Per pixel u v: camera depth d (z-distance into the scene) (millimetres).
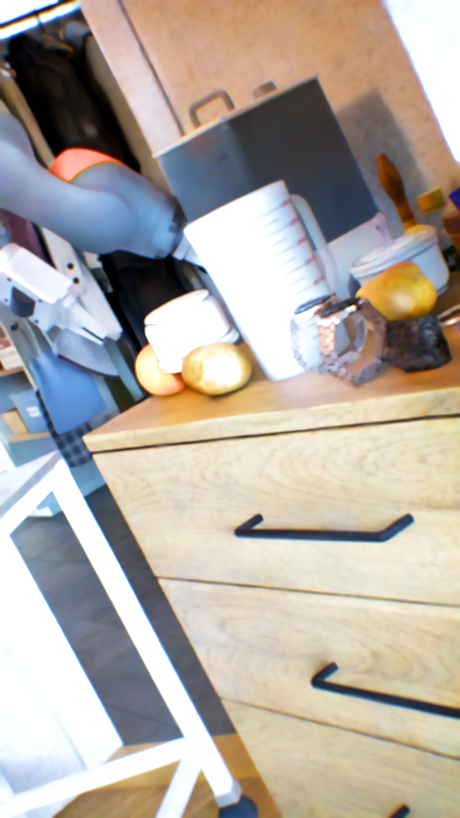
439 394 1019
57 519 5719
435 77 628
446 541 1113
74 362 4455
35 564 5093
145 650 2247
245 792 2467
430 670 1244
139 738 2956
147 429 1483
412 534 1150
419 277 1308
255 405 1310
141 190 1858
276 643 1492
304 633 1422
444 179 1613
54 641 2876
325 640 1390
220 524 1453
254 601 1483
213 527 1472
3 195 1812
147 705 3126
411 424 1070
